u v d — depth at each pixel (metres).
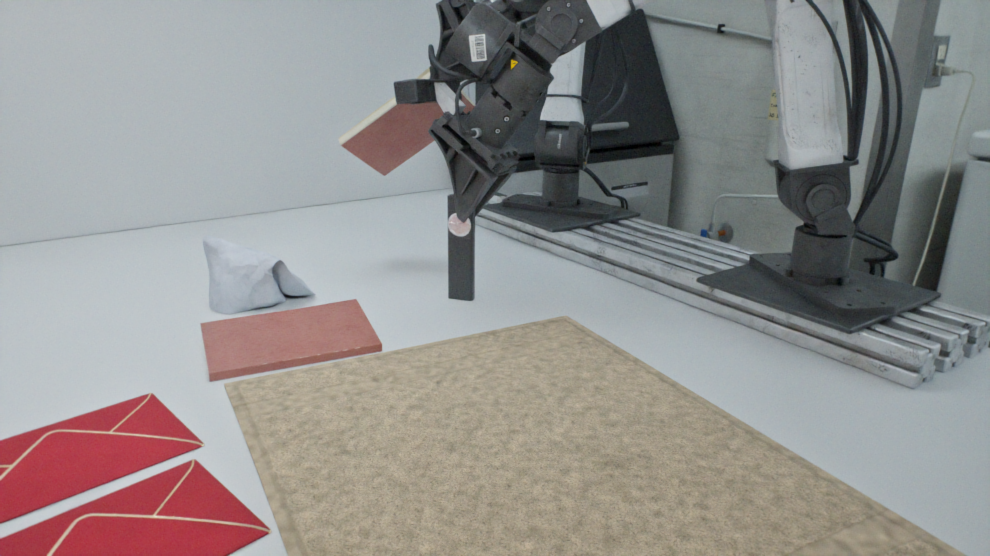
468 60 0.805
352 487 0.532
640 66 2.078
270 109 1.324
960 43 1.691
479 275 1.019
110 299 0.916
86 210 1.193
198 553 0.468
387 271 1.033
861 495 0.530
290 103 1.343
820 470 0.559
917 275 1.746
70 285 0.965
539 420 0.627
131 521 0.498
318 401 0.657
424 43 1.471
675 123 2.108
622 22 2.077
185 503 0.519
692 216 2.192
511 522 0.496
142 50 1.178
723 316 0.870
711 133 2.081
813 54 0.752
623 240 1.077
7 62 1.080
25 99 1.105
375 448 0.583
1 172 1.112
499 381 0.697
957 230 1.675
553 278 1.009
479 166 0.833
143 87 1.193
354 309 0.831
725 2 1.969
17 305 0.893
